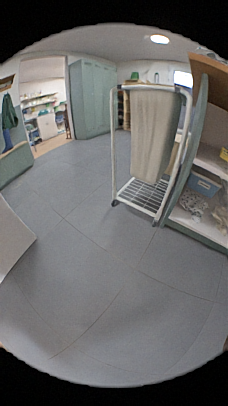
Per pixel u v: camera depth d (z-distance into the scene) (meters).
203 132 0.579
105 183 1.044
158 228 0.711
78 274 0.518
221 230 0.489
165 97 0.265
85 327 0.312
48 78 1.546
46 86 1.765
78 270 0.534
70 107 1.680
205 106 0.183
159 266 0.542
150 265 0.551
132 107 0.371
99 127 2.381
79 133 2.122
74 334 0.270
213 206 0.646
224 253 0.511
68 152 1.702
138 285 0.479
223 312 0.219
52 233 0.688
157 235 0.677
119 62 1.386
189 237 0.647
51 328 0.266
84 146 1.857
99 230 0.712
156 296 0.428
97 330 0.305
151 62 1.086
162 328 0.290
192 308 0.333
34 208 0.845
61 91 2.351
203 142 0.632
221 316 0.204
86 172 1.194
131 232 0.699
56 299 0.403
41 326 0.255
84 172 1.196
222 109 0.331
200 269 0.487
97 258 0.587
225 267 0.443
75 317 0.347
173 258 0.565
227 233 0.482
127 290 0.464
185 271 0.499
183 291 0.420
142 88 0.261
